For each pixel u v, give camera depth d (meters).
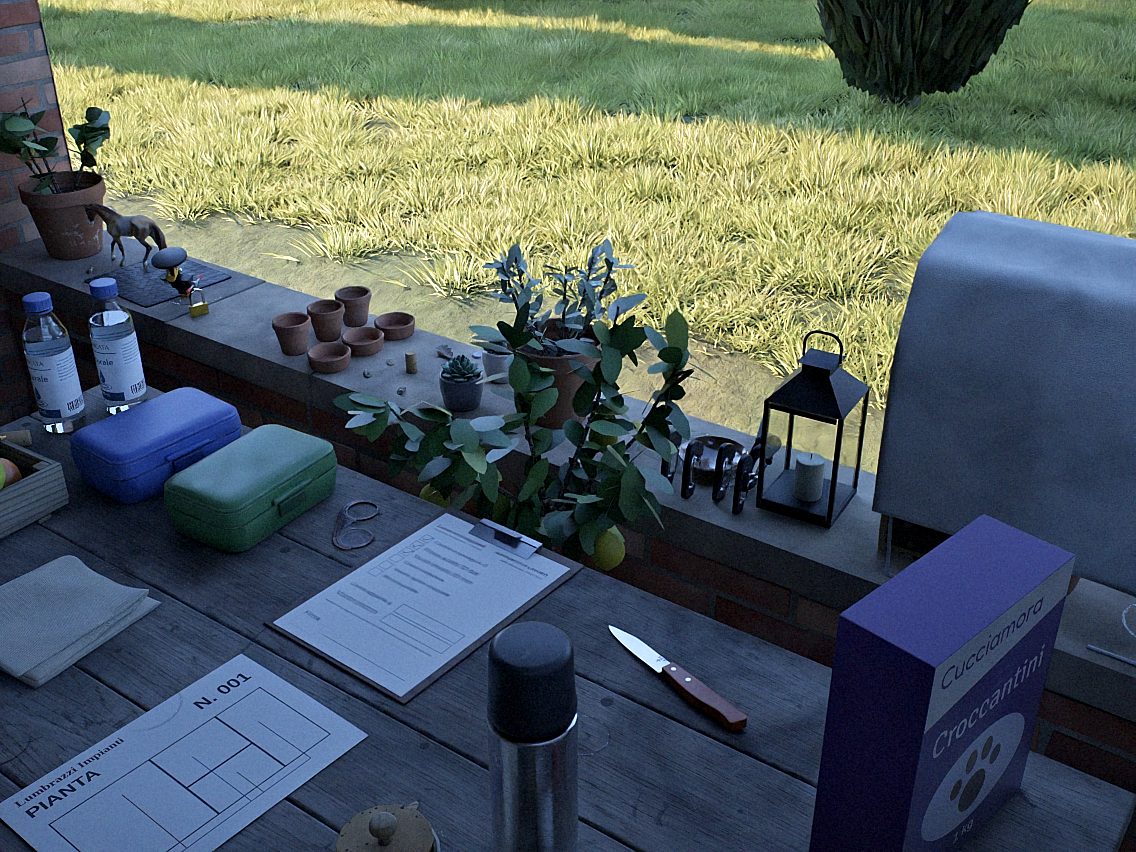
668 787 1.187
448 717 1.275
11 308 3.126
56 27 8.240
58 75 6.962
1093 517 1.550
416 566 1.509
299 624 1.408
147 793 1.178
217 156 5.337
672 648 1.374
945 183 5.035
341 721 1.267
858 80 6.024
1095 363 1.486
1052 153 5.496
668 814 1.157
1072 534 1.576
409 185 5.096
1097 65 6.934
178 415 1.712
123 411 1.725
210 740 1.242
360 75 6.714
